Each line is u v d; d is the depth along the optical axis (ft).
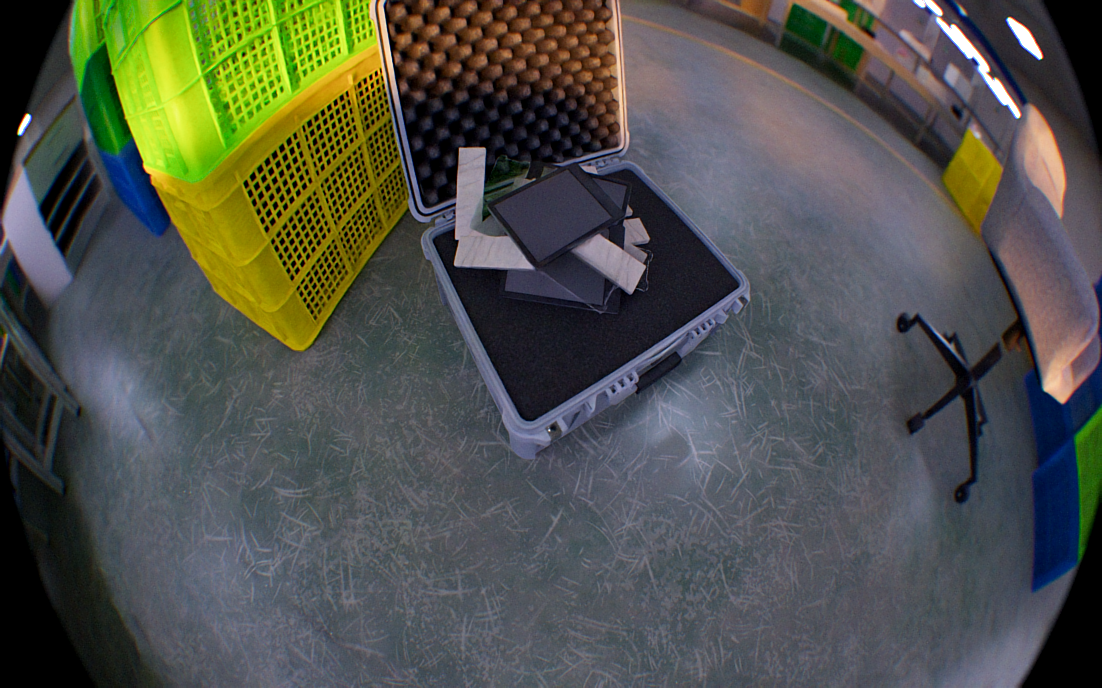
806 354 2.557
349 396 2.070
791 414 2.267
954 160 6.682
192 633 0.935
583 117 2.353
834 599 1.542
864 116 7.755
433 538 1.716
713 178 3.681
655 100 4.624
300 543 1.547
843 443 2.155
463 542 1.727
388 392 2.120
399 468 1.890
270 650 1.133
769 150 4.371
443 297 2.380
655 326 1.928
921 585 1.434
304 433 1.895
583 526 1.833
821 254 3.277
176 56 0.610
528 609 1.574
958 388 1.945
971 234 5.688
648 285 2.073
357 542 1.629
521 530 1.795
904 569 1.554
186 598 1.058
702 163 3.821
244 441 1.775
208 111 0.924
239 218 1.346
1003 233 1.167
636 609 1.601
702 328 1.929
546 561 1.719
